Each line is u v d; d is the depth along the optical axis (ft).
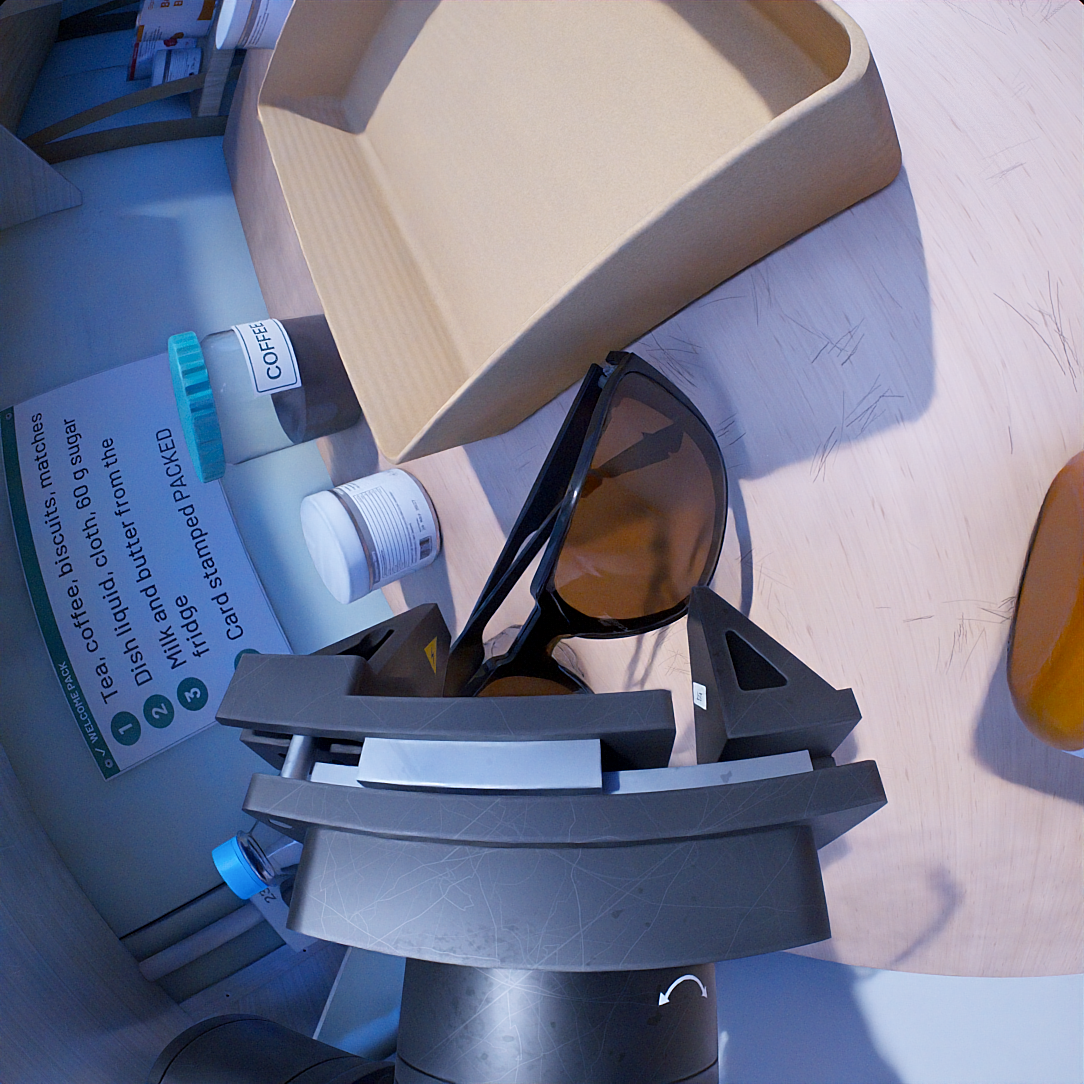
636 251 0.282
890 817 0.475
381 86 0.587
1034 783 0.312
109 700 0.847
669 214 0.243
